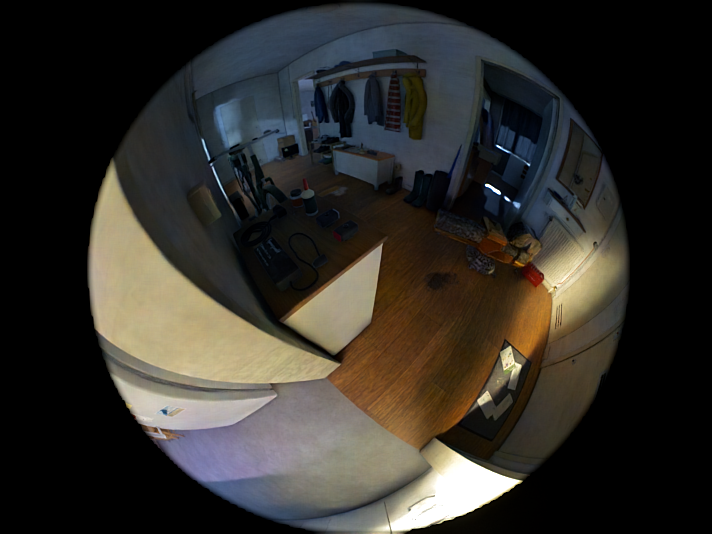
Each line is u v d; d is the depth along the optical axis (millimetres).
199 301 97
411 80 815
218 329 127
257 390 635
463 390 766
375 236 446
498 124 2082
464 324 1049
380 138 1809
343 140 2249
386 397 805
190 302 89
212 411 303
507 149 2314
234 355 166
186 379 245
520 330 937
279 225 490
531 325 937
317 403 781
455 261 1387
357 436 646
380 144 1885
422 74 745
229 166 2635
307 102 5581
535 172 799
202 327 108
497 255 1154
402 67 777
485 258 1235
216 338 129
